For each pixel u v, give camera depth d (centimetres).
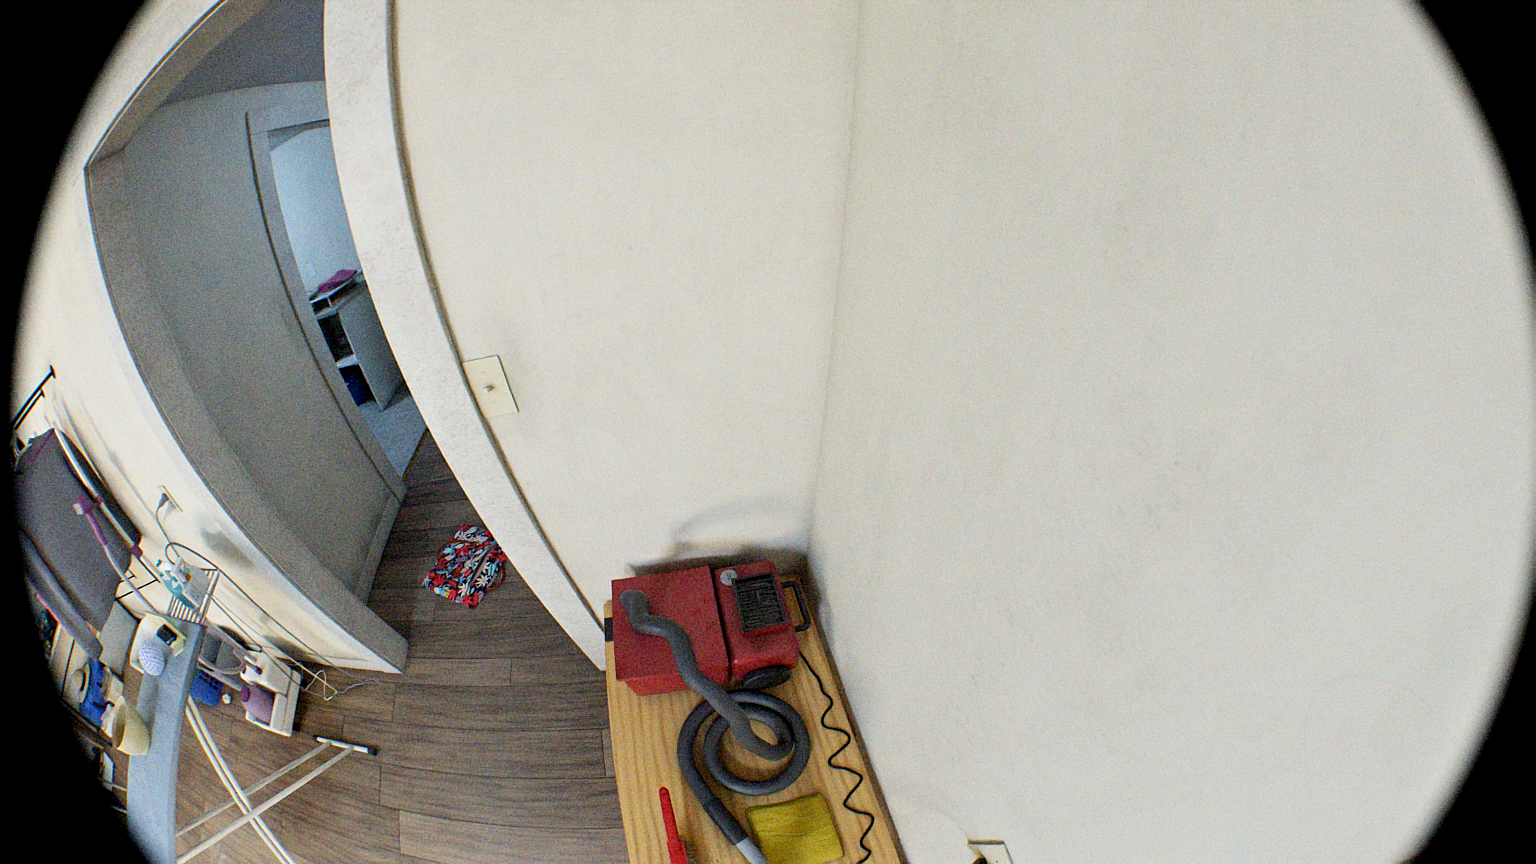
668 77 41.9
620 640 82.6
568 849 82.2
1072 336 26.0
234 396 72.1
